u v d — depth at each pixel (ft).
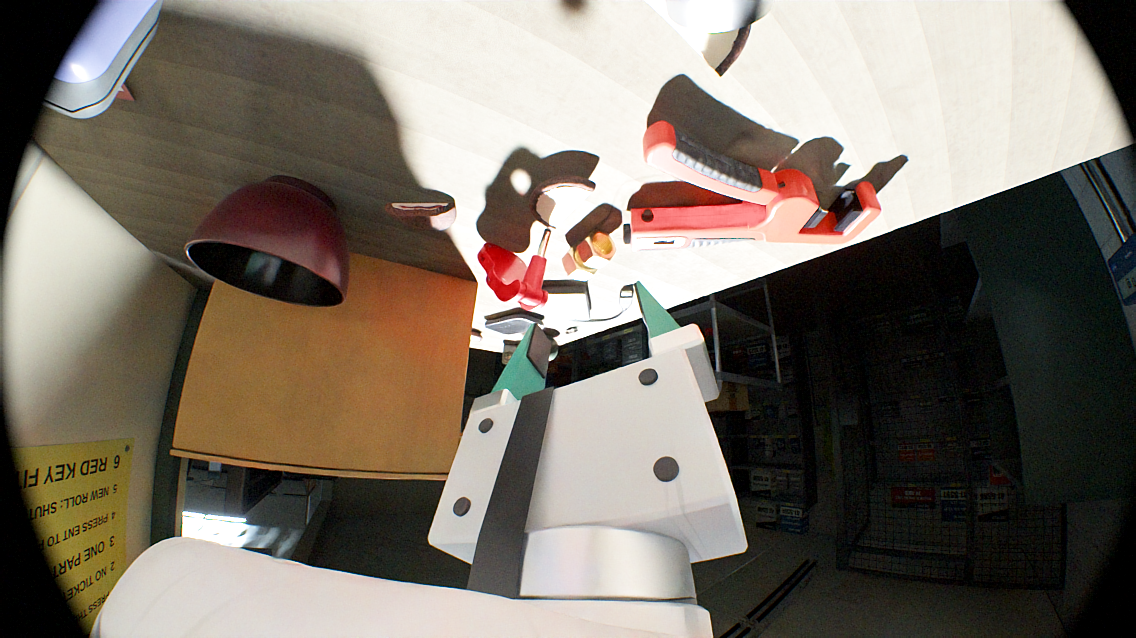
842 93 0.393
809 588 5.858
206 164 0.508
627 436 0.269
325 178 0.623
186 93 0.335
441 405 1.023
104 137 0.332
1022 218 2.202
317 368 0.836
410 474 0.912
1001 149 0.376
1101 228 1.348
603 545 0.199
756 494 10.447
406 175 0.641
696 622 0.169
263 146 0.501
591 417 0.306
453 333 1.105
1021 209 2.207
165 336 1.051
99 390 0.632
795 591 5.626
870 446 7.870
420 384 1.002
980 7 0.191
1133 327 1.098
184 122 0.388
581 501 0.238
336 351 0.879
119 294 0.709
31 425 0.322
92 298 0.573
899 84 0.347
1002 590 3.259
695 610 0.176
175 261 0.942
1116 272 1.108
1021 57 0.215
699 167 0.519
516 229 0.858
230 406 0.671
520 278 0.886
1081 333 1.611
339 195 0.687
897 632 3.517
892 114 0.401
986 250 2.579
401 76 0.415
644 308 0.481
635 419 0.280
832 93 0.398
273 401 0.745
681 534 0.226
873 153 0.492
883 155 0.490
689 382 0.284
